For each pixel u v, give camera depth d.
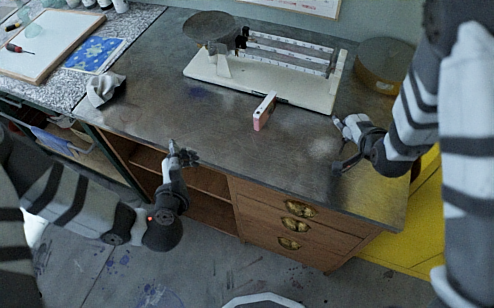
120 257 1.405
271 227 1.023
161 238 0.423
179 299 1.288
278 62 0.739
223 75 0.837
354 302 1.234
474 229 0.181
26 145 0.330
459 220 0.203
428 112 0.276
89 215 0.370
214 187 1.069
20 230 0.266
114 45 1.007
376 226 0.636
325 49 0.725
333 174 0.504
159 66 0.926
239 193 0.882
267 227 1.041
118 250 1.425
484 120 0.168
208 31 0.760
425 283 1.246
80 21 1.105
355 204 0.636
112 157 1.142
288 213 0.854
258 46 0.765
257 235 1.180
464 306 0.192
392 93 0.798
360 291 1.257
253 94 0.831
